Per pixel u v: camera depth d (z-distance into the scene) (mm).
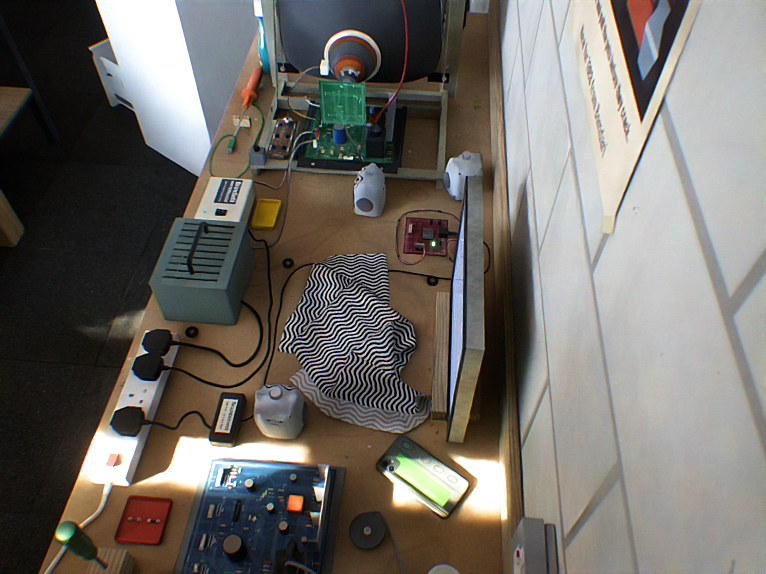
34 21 3549
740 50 406
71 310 2328
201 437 1171
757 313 360
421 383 1252
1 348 2221
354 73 1469
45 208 2649
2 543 1817
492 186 1605
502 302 1267
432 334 1325
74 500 1095
